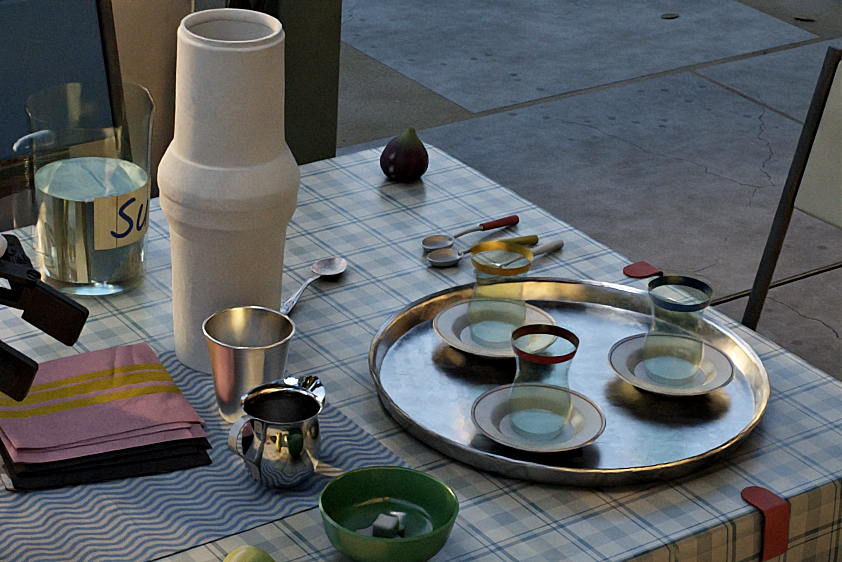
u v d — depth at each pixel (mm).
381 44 4758
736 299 3701
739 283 3753
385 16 4930
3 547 1565
